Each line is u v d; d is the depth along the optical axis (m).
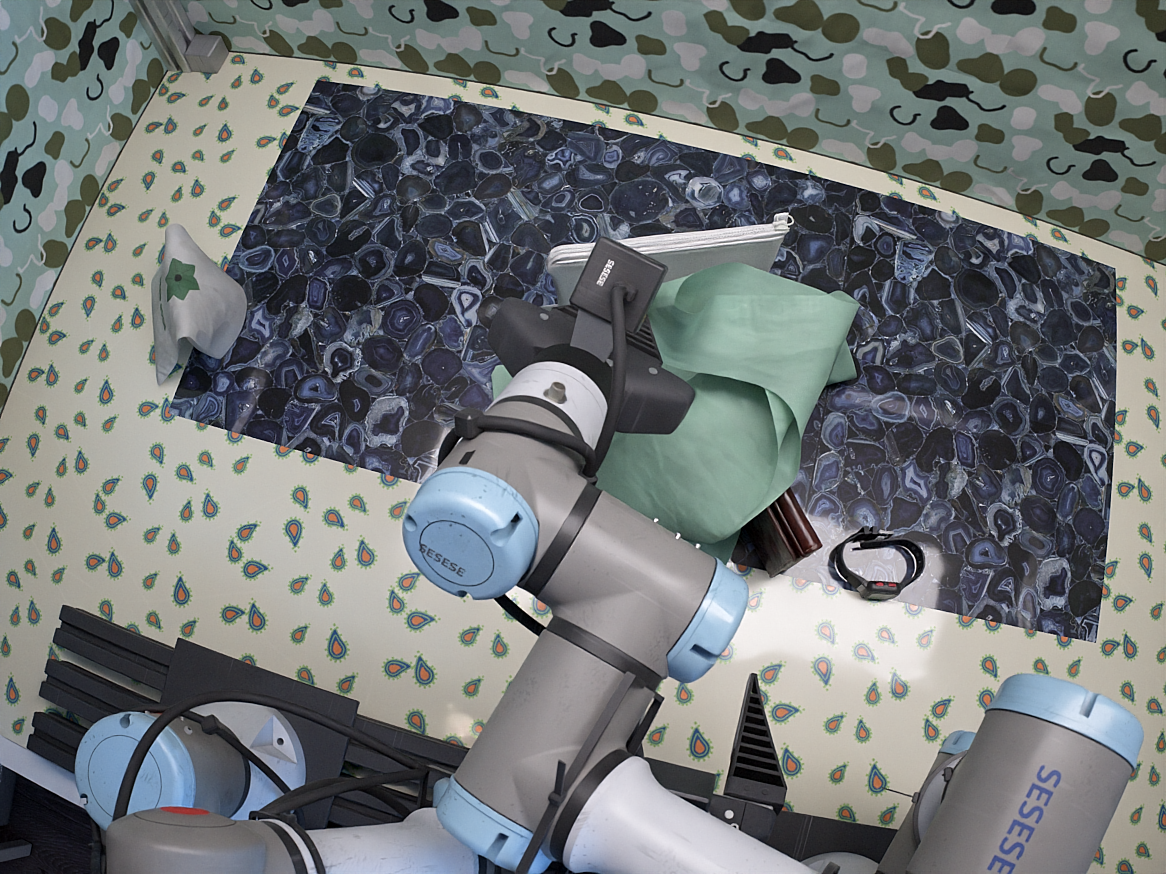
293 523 0.793
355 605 0.770
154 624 0.761
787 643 0.758
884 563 0.779
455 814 0.373
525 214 0.892
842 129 0.865
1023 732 0.310
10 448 0.816
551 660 0.394
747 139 0.923
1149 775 0.707
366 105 0.940
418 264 0.875
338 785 0.444
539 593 0.411
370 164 0.914
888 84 0.779
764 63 0.805
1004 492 0.799
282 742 0.679
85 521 0.792
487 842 0.363
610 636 0.392
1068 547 0.781
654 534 0.414
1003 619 0.760
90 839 1.408
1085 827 0.284
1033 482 0.802
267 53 0.966
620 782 0.364
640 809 0.357
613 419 0.430
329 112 0.938
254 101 0.948
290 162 0.917
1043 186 0.839
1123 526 0.787
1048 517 0.790
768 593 0.773
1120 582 0.769
